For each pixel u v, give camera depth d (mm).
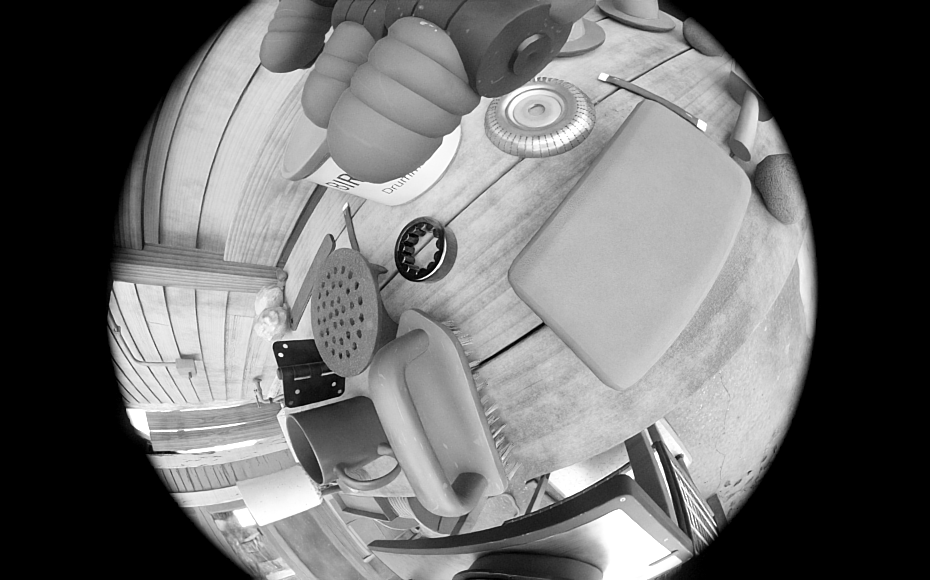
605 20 113
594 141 144
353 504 559
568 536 104
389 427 115
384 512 434
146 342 227
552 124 154
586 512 105
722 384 499
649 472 177
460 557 148
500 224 181
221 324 493
